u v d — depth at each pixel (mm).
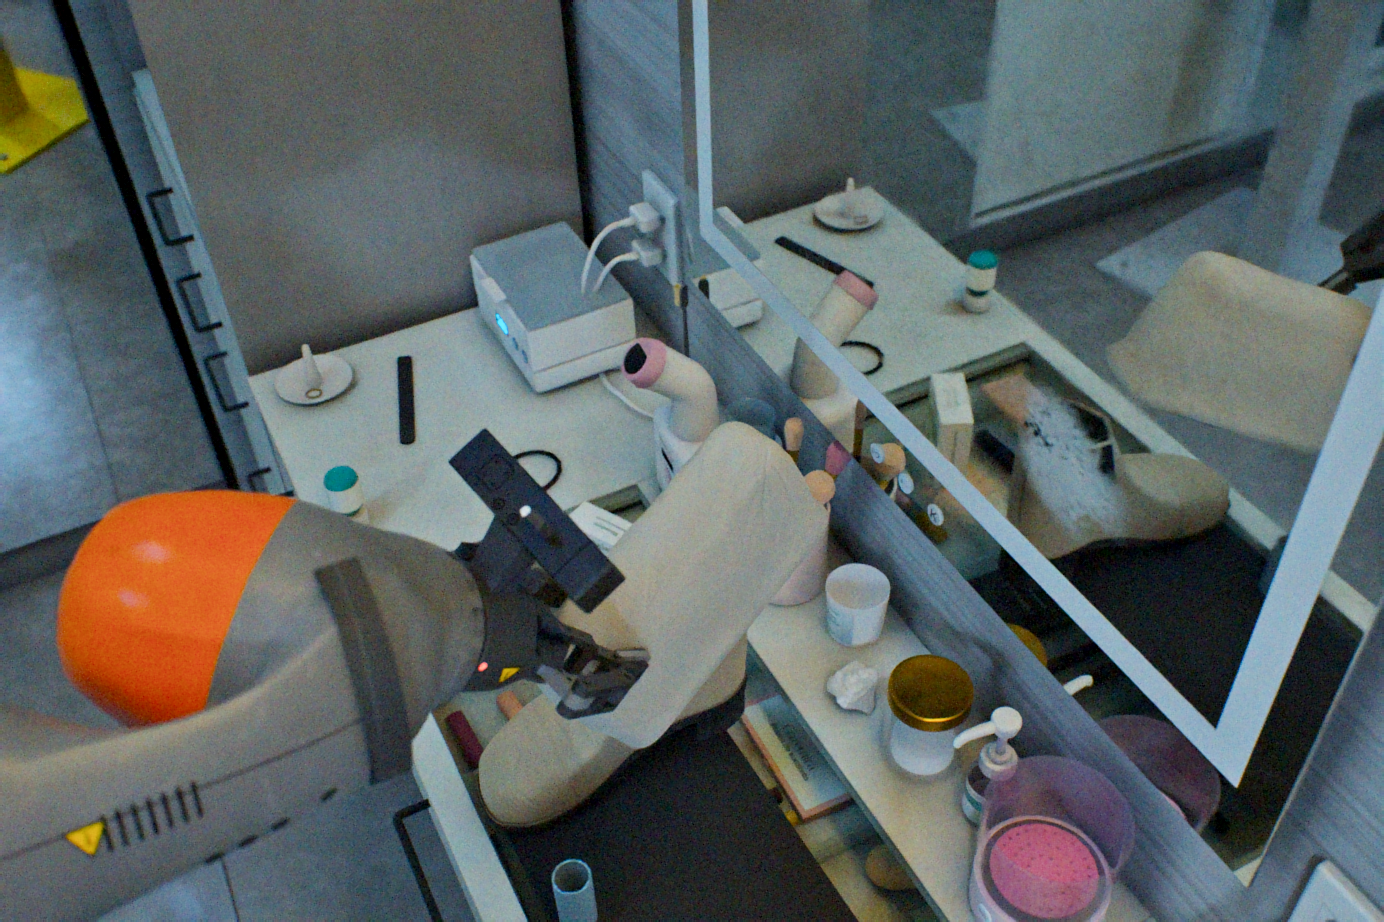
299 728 575
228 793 560
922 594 1301
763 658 1327
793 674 1310
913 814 1190
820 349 1239
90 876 538
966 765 1226
